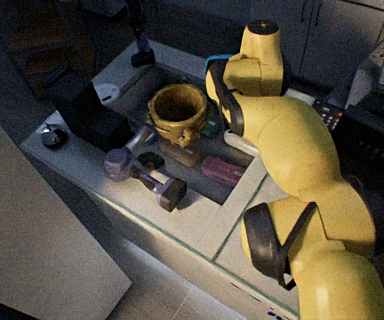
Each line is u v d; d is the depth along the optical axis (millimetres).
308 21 2029
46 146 1118
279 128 508
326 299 384
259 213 487
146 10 3190
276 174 488
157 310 1688
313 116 519
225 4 3120
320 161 458
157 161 1016
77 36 2627
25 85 2756
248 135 601
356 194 464
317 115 534
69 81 975
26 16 2470
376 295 378
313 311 395
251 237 476
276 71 723
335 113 1038
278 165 480
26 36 2318
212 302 1684
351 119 535
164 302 1706
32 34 2323
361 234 446
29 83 2507
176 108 1082
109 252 1883
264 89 733
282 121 515
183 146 1048
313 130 485
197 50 2787
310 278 405
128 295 1742
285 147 479
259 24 746
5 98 2693
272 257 455
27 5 3492
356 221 448
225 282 1264
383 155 516
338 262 398
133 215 960
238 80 727
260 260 467
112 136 990
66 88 960
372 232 446
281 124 511
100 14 3188
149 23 3066
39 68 2452
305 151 460
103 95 1197
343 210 456
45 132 1094
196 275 1470
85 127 1018
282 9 2070
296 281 448
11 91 2733
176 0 3237
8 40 3158
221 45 2792
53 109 2563
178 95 1050
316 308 392
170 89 1027
